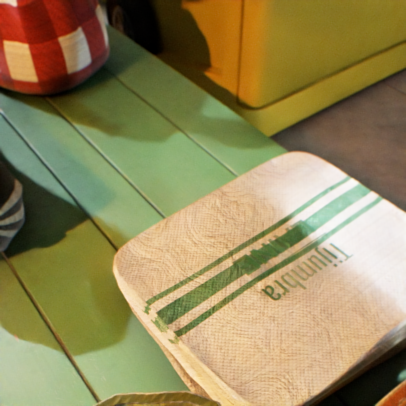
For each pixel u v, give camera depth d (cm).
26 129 62.4
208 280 40.1
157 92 66.0
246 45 73.5
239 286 39.4
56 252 50.2
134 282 40.2
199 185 55.0
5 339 44.6
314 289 39.2
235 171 56.1
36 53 58.8
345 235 42.6
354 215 43.7
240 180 46.3
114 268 41.5
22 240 51.3
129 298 42.0
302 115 92.0
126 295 42.2
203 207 44.2
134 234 51.1
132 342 43.9
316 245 42.3
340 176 46.2
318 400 38.0
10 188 44.7
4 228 46.8
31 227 52.3
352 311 38.2
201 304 38.7
